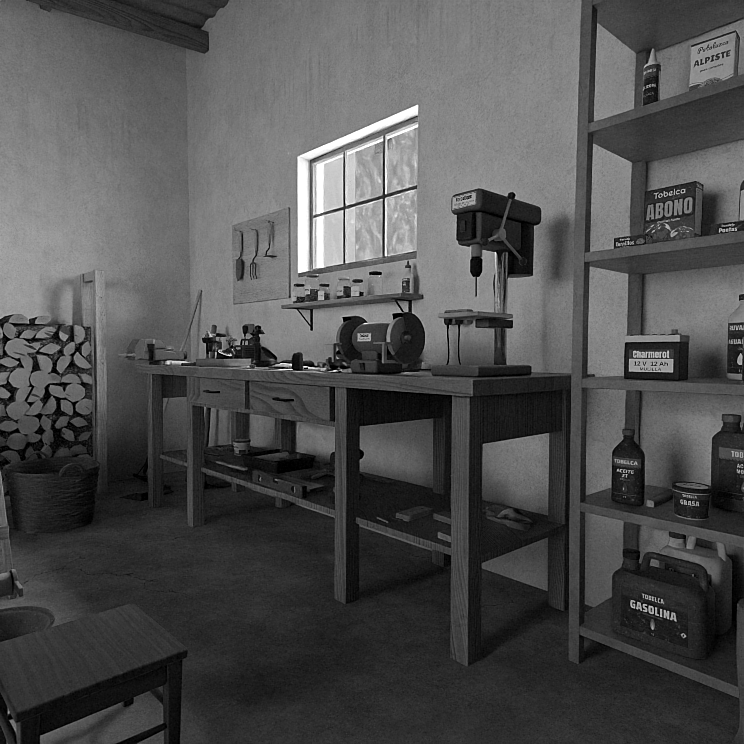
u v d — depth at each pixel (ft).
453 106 8.651
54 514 10.104
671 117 5.352
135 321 14.386
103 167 13.798
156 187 14.645
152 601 7.330
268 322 12.541
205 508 11.638
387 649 6.149
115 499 12.368
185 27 13.754
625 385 5.471
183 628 6.617
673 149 6.179
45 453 11.484
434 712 5.098
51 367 12.067
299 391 7.724
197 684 5.519
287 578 8.048
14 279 12.653
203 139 14.515
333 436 10.959
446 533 6.430
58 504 10.099
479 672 5.728
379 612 7.010
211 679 5.599
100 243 13.793
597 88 7.032
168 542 9.574
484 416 5.968
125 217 14.160
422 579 8.026
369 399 7.449
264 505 11.862
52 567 8.509
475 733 4.830
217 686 5.484
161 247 14.769
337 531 7.306
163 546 9.379
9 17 12.507
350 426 7.180
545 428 6.770
